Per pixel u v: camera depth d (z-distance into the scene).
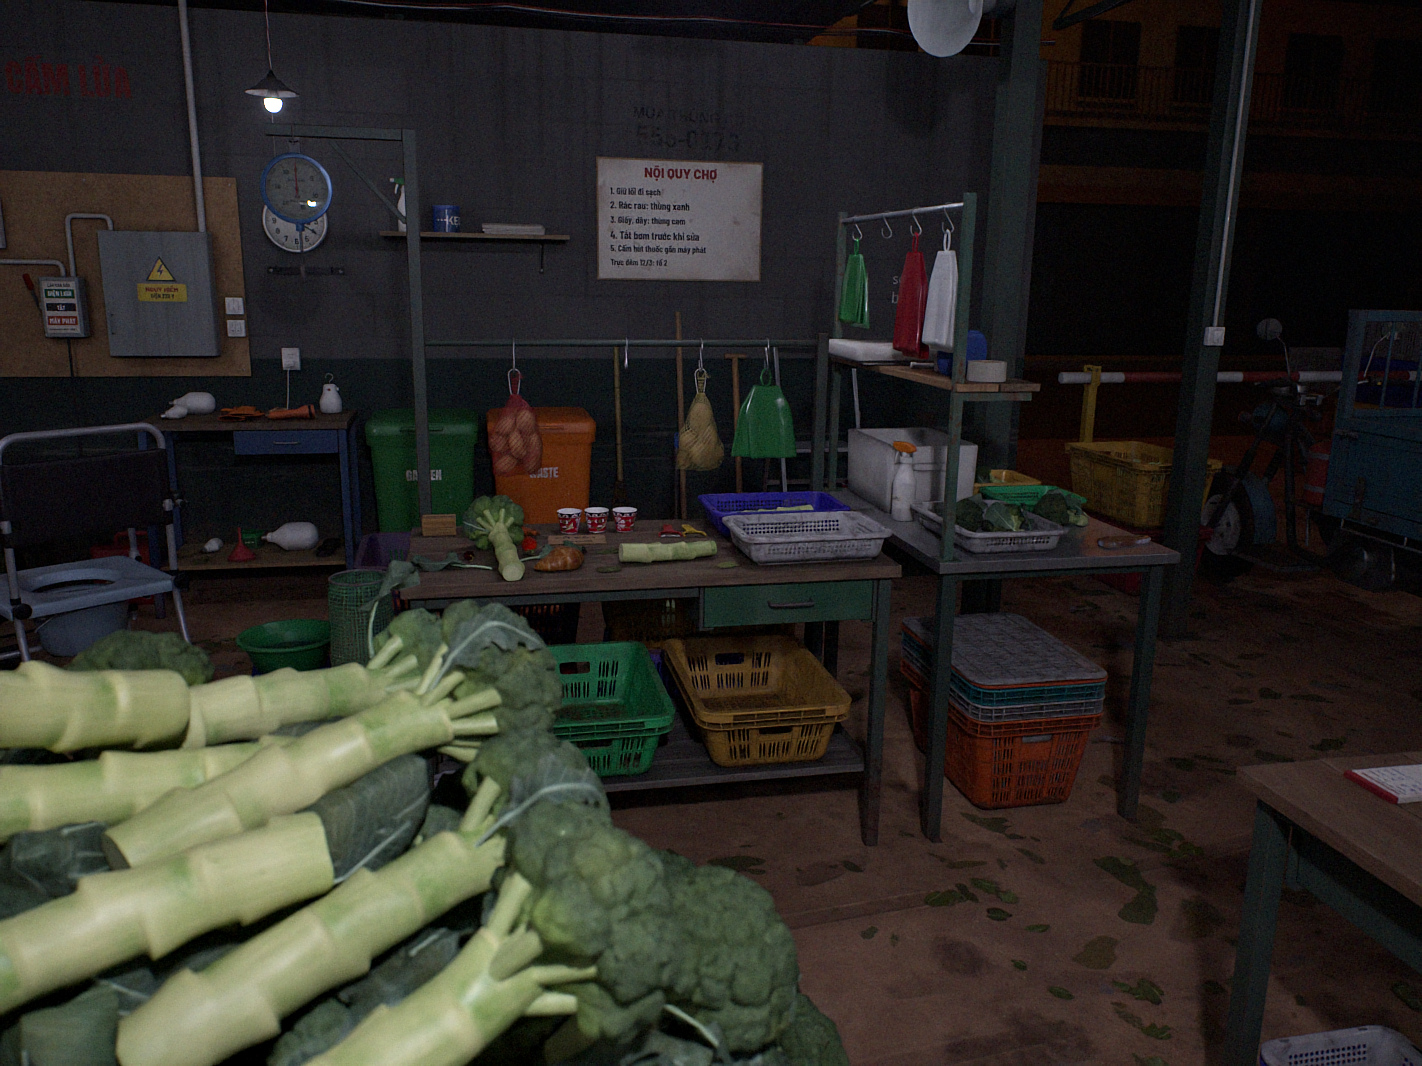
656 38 5.175
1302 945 2.596
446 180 5.122
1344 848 1.640
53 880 0.883
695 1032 0.945
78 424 4.965
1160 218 20.618
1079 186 19.904
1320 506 4.461
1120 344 21.017
